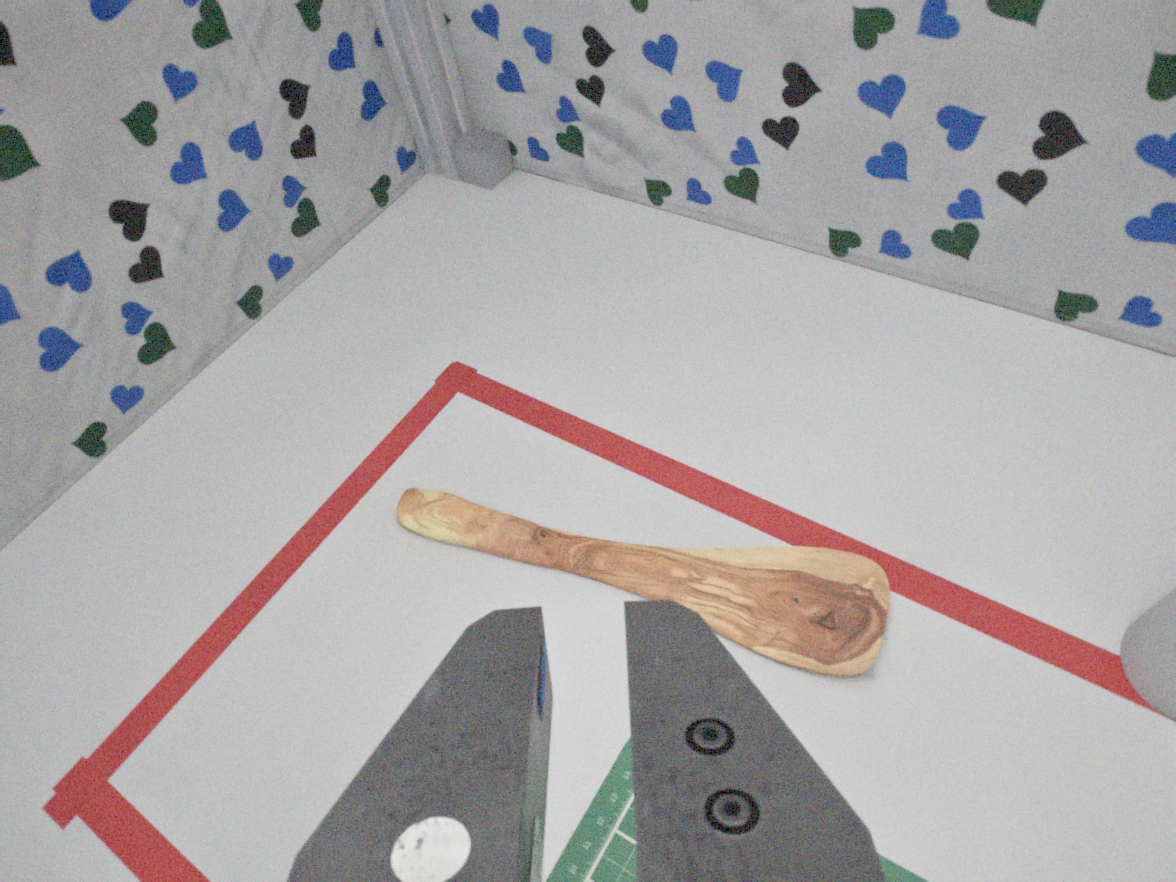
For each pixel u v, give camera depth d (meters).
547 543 0.496
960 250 0.559
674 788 0.128
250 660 0.488
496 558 0.507
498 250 0.689
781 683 0.435
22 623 0.528
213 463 0.588
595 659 0.458
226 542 0.544
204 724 0.467
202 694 0.479
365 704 0.461
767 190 0.615
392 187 0.747
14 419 0.544
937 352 0.555
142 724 0.472
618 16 0.578
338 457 0.575
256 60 0.591
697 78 0.578
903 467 0.504
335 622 0.495
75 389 0.571
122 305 0.577
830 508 0.494
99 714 0.480
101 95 0.513
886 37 0.484
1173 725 0.394
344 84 0.661
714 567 0.472
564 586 0.488
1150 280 0.499
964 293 0.582
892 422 0.526
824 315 0.591
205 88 0.567
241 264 0.645
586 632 0.468
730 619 0.452
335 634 0.490
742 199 0.634
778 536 0.488
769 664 0.442
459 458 0.559
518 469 0.546
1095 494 0.475
